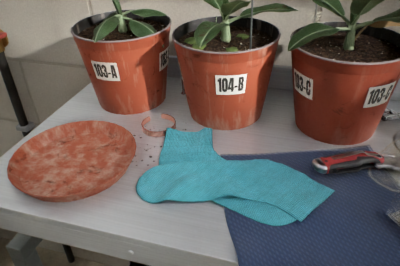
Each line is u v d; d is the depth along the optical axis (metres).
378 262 0.441
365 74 0.542
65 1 0.882
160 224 0.502
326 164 0.554
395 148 0.624
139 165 0.608
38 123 1.137
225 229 0.491
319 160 0.565
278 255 0.454
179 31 0.690
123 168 0.598
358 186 0.550
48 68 1.008
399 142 0.638
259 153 0.624
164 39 0.694
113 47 0.644
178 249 0.468
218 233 0.486
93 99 0.800
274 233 0.482
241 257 0.446
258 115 0.703
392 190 0.541
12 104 1.081
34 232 0.548
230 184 0.545
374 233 0.477
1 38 0.896
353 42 0.603
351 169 0.563
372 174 0.571
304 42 0.558
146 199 0.538
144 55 0.671
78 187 0.564
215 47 0.638
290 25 0.758
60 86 1.030
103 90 0.716
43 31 0.947
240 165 0.583
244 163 0.590
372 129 0.632
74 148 0.648
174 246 0.471
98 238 0.508
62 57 0.974
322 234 0.477
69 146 0.654
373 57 0.581
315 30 0.577
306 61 0.577
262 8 0.643
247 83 0.625
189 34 0.702
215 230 0.490
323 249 0.459
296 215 0.496
